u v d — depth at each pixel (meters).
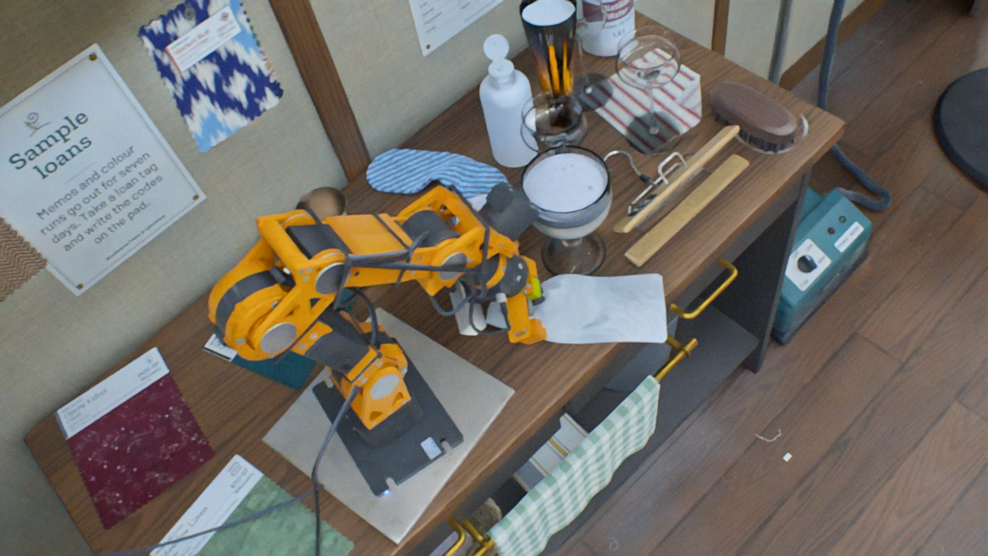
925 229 2.066
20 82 0.887
